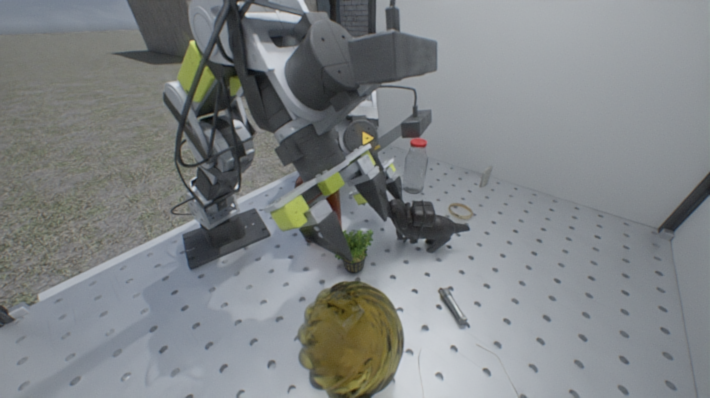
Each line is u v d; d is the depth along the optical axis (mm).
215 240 573
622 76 550
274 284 514
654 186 596
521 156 752
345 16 5742
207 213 534
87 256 1720
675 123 532
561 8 564
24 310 465
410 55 170
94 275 539
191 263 549
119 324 451
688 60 486
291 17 234
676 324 435
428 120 458
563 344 412
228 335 432
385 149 1024
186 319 457
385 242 604
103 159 2924
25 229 1955
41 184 2494
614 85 564
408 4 765
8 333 441
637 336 420
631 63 534
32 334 439
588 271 527
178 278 529
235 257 574
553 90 636
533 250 576
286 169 2661
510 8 619
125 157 2957
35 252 1757
